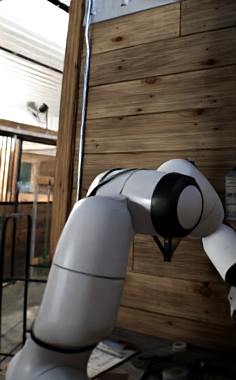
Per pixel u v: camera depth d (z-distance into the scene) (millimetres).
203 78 1605
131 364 1194
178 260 1500
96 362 1188
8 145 9343
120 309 1562
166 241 1524
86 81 1926
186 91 1635
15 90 7934
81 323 434
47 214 5381
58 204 1847
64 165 1876
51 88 7738
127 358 1233
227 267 809
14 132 5293
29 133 5535
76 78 1959
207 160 1524
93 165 1816
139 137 1712
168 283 1501
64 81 1993
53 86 7598
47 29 4769
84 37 2021
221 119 1527
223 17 1613
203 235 697
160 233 530
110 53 1901
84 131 1887
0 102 9080
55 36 5041
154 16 1806
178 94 1653
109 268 467
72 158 1885
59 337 435
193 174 651
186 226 528
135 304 1557
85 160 1848
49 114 10582
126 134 1752
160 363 1207
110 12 1948
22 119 9839
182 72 1670
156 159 1645
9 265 4990
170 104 1663
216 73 1579
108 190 579
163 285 1510
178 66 1681
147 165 1662
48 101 8957
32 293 4609
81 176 1841
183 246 1501
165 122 1658
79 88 1973
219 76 1569
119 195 556
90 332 438
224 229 896
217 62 1587
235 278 800
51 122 10822
